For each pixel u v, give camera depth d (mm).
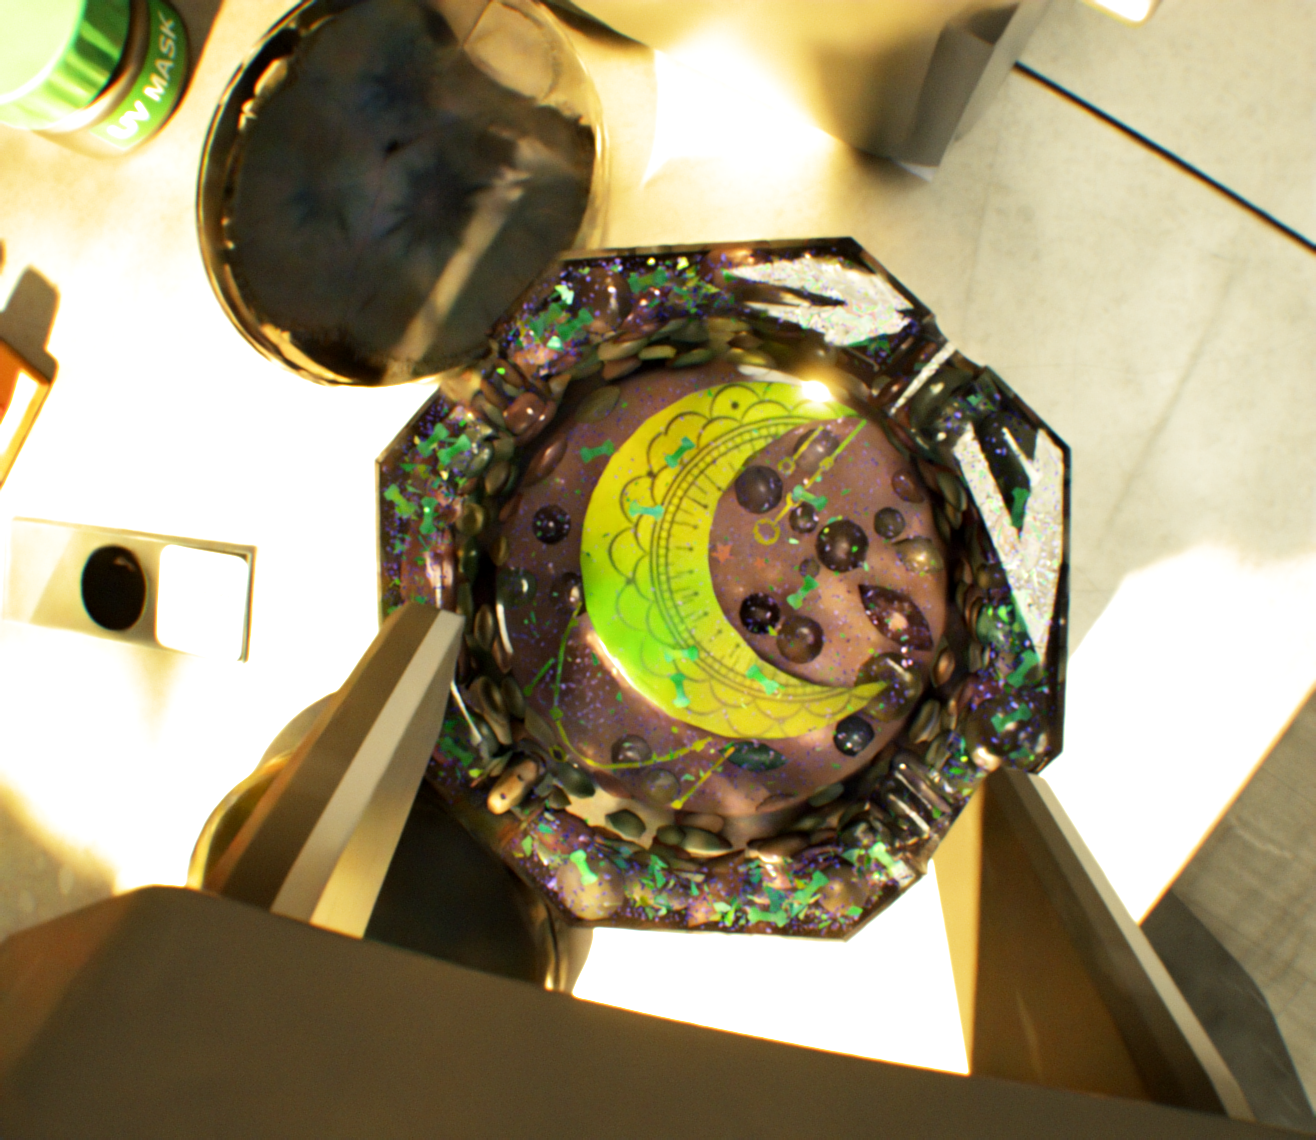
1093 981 82
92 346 194
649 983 180
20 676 204
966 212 159
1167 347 155
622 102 169
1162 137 152
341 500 184
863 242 163
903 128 140
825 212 164
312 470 185
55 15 153
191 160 186
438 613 107
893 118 136
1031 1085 52
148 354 191
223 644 190
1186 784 159
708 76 166
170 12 178
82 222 193
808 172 164
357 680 89
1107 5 66
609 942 180
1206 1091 69
